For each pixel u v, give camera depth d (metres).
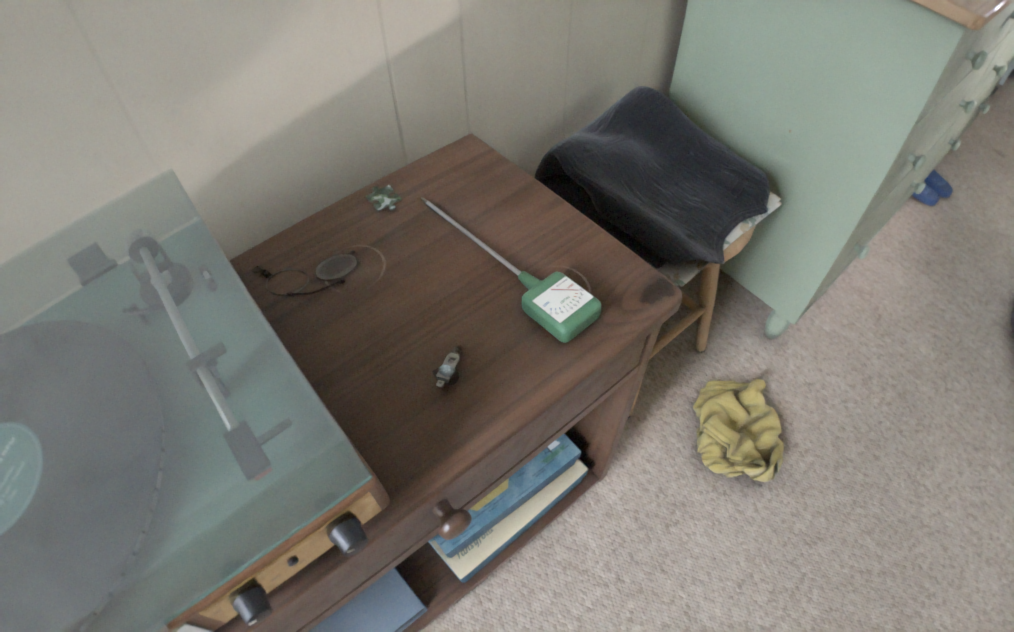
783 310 1.160
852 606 0.908
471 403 0.480
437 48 0.690
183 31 0.471
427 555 0.874
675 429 1.135
